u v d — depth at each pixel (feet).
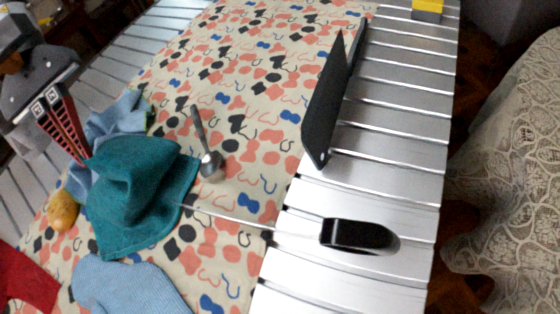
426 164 1.173
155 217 0.778
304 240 0.901
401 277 0.845
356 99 1.411
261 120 1.249
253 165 1.083
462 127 4.620
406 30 1.832
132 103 1.138
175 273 0.695
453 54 1.695
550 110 1.822
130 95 1.155
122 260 0.647
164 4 2.029
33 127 0.759
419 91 1.469
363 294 0.789
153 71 1.408
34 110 0.418
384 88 1.459
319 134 1.027
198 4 2.006
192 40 1.646
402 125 1.306
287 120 1.266
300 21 1.836
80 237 0.625
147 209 0.793
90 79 1.294
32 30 0.347
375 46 1.693
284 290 0.786
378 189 1.078
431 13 1.840
